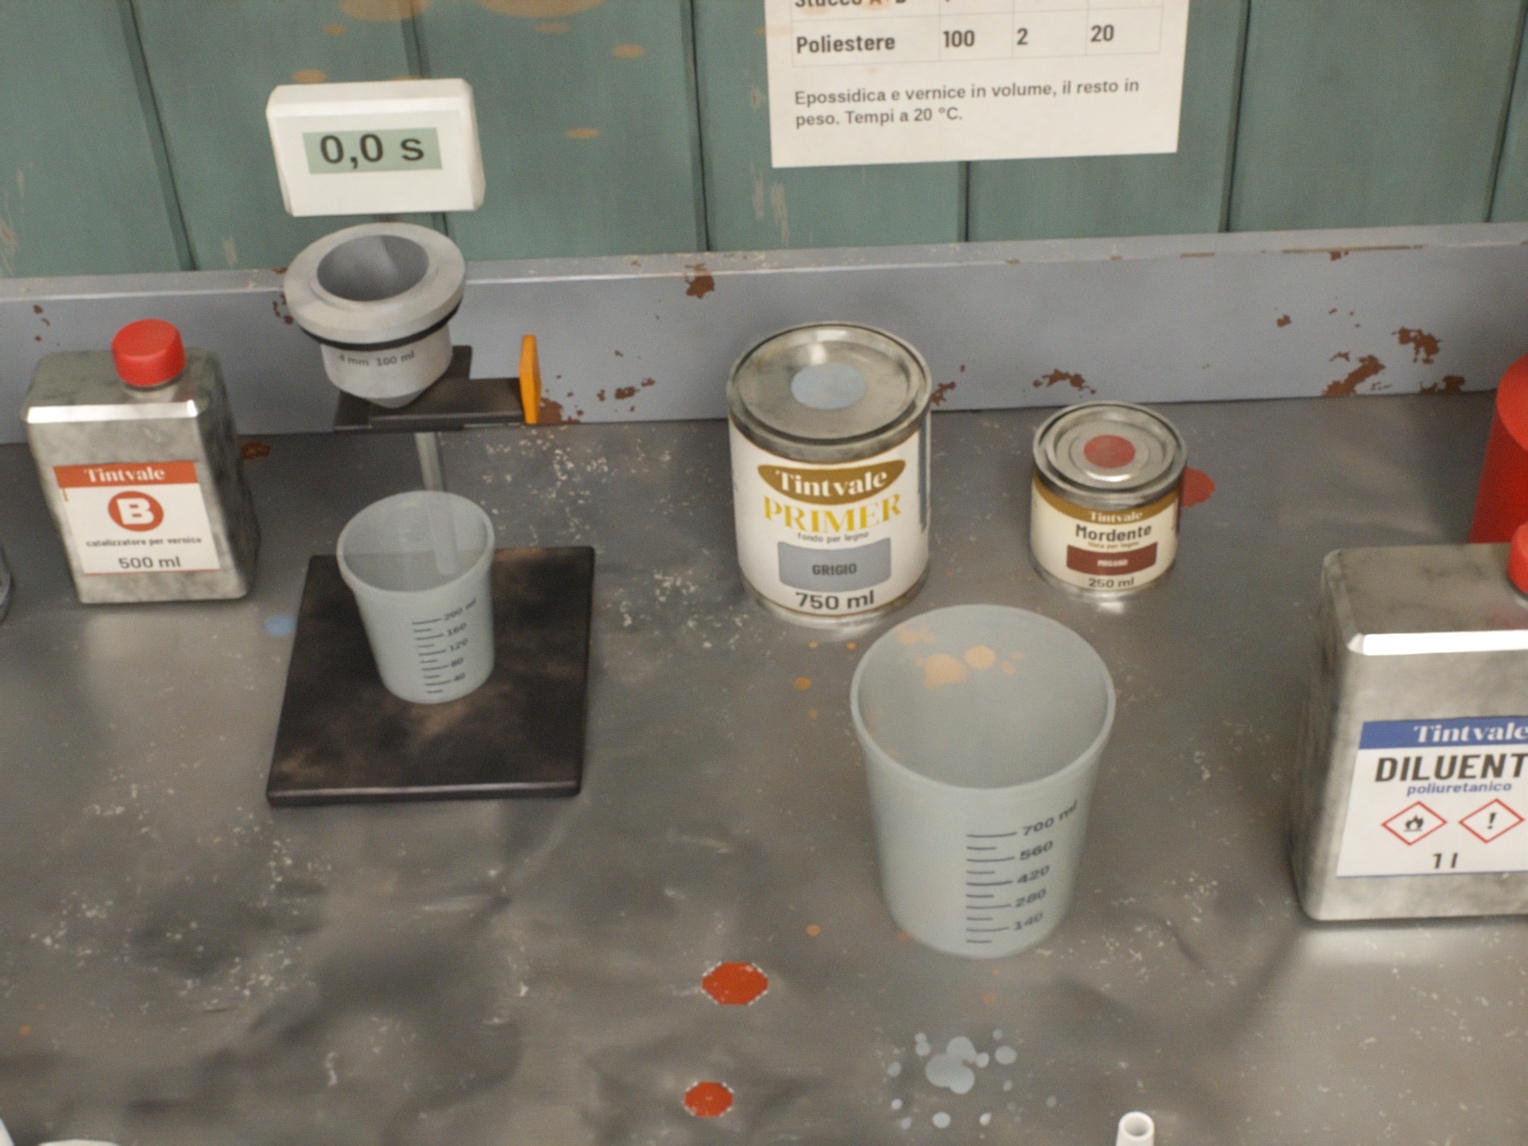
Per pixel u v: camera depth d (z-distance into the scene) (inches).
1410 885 43.44
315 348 53.76
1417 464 53.10
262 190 51.96
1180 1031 42.66
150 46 49.66
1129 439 49.93
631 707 48.81
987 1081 42.07
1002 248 52.68
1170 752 47.36
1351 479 52.84
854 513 48.17
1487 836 42.56
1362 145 51.38
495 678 48.99
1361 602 40.21
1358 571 40.74
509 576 51.12
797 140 51.19
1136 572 49.96
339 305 42.94
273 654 50.30
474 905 45.32
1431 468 52.99
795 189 52.03
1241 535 51.70
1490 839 42.62
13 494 54.27
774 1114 41.76
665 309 53.11
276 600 51.46
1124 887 45.01
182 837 46.81
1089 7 49.17
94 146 51.22
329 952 44.67
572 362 54.05
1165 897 44.80
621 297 52.89
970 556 51.57
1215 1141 41.02
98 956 44.82
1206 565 51.09
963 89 50.41
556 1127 41.75
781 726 48.27
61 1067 43.06
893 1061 42.45
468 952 44.54
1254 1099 41.59
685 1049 42.80
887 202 52.26
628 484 53.68
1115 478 49.11
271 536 52.92
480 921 45.04
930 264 52.41
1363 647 39.64
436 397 45.61
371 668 49.33
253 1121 42.09
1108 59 49.96
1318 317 53.36
